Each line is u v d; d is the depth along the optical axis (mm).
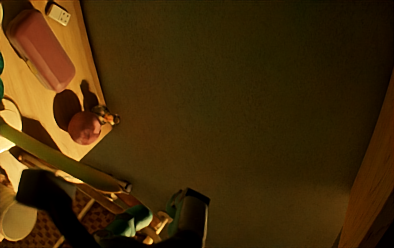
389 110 323
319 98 440
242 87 497
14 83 465
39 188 122
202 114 576
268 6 395
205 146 626
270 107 494
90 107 655
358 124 430
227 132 573
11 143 427
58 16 500
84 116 585
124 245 149
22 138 380
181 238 158
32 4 452
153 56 548
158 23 499
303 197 578
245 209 691
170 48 519
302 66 424
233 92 512
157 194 843
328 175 516
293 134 502
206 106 560
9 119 415
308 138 492
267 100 488
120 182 850
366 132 430
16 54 454
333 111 440
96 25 569
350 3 337
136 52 562
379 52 353
